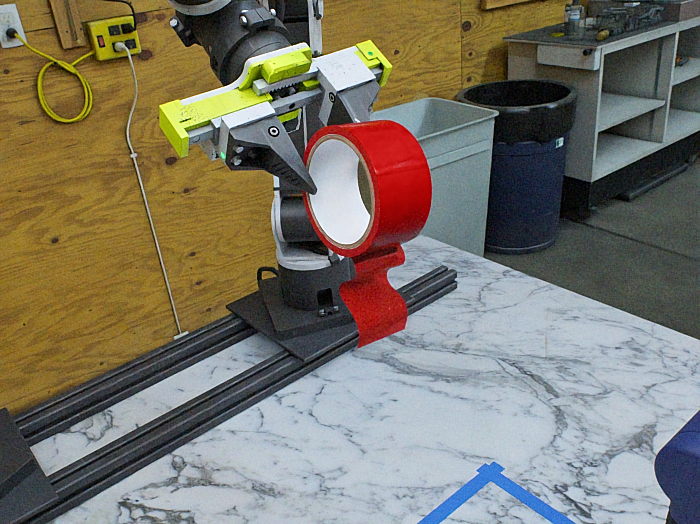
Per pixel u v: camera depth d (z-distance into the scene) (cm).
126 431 74.0
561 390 73.6
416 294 89.6
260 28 48.6
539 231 288.8
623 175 314.4
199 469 67.7
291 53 47.1
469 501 60.9
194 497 64.3
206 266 250.4
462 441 67.9
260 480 65.6
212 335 84.9
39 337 218.7
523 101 301.5
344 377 79.3
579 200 306.6
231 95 46.7
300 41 76.1
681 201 327.7
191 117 44.8
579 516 58.2
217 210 245.5
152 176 225.4
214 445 70.7
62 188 207.9
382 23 265.0
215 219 246.2
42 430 73.5
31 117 195.6
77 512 63.9
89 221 216.7
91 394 76.0
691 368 74.8
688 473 38.8
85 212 215.0
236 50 47.8
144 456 68.4
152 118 218.8
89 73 201.9
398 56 275.7
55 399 75.5
